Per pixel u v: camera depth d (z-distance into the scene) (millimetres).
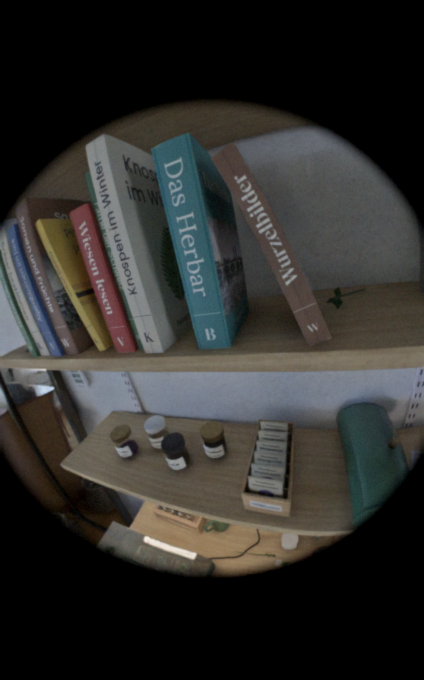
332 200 339
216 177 224
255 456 406
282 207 370
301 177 339
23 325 344
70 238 292
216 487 441
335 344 191
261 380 540
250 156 349
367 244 349
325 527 313
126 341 278
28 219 249
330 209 346
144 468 522
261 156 343
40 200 260
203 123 262
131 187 215
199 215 185
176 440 488
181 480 473
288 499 334
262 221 168
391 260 345
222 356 220
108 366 286
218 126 277
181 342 280
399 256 337
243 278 322
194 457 529
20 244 271
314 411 528
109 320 273
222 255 224
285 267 177
